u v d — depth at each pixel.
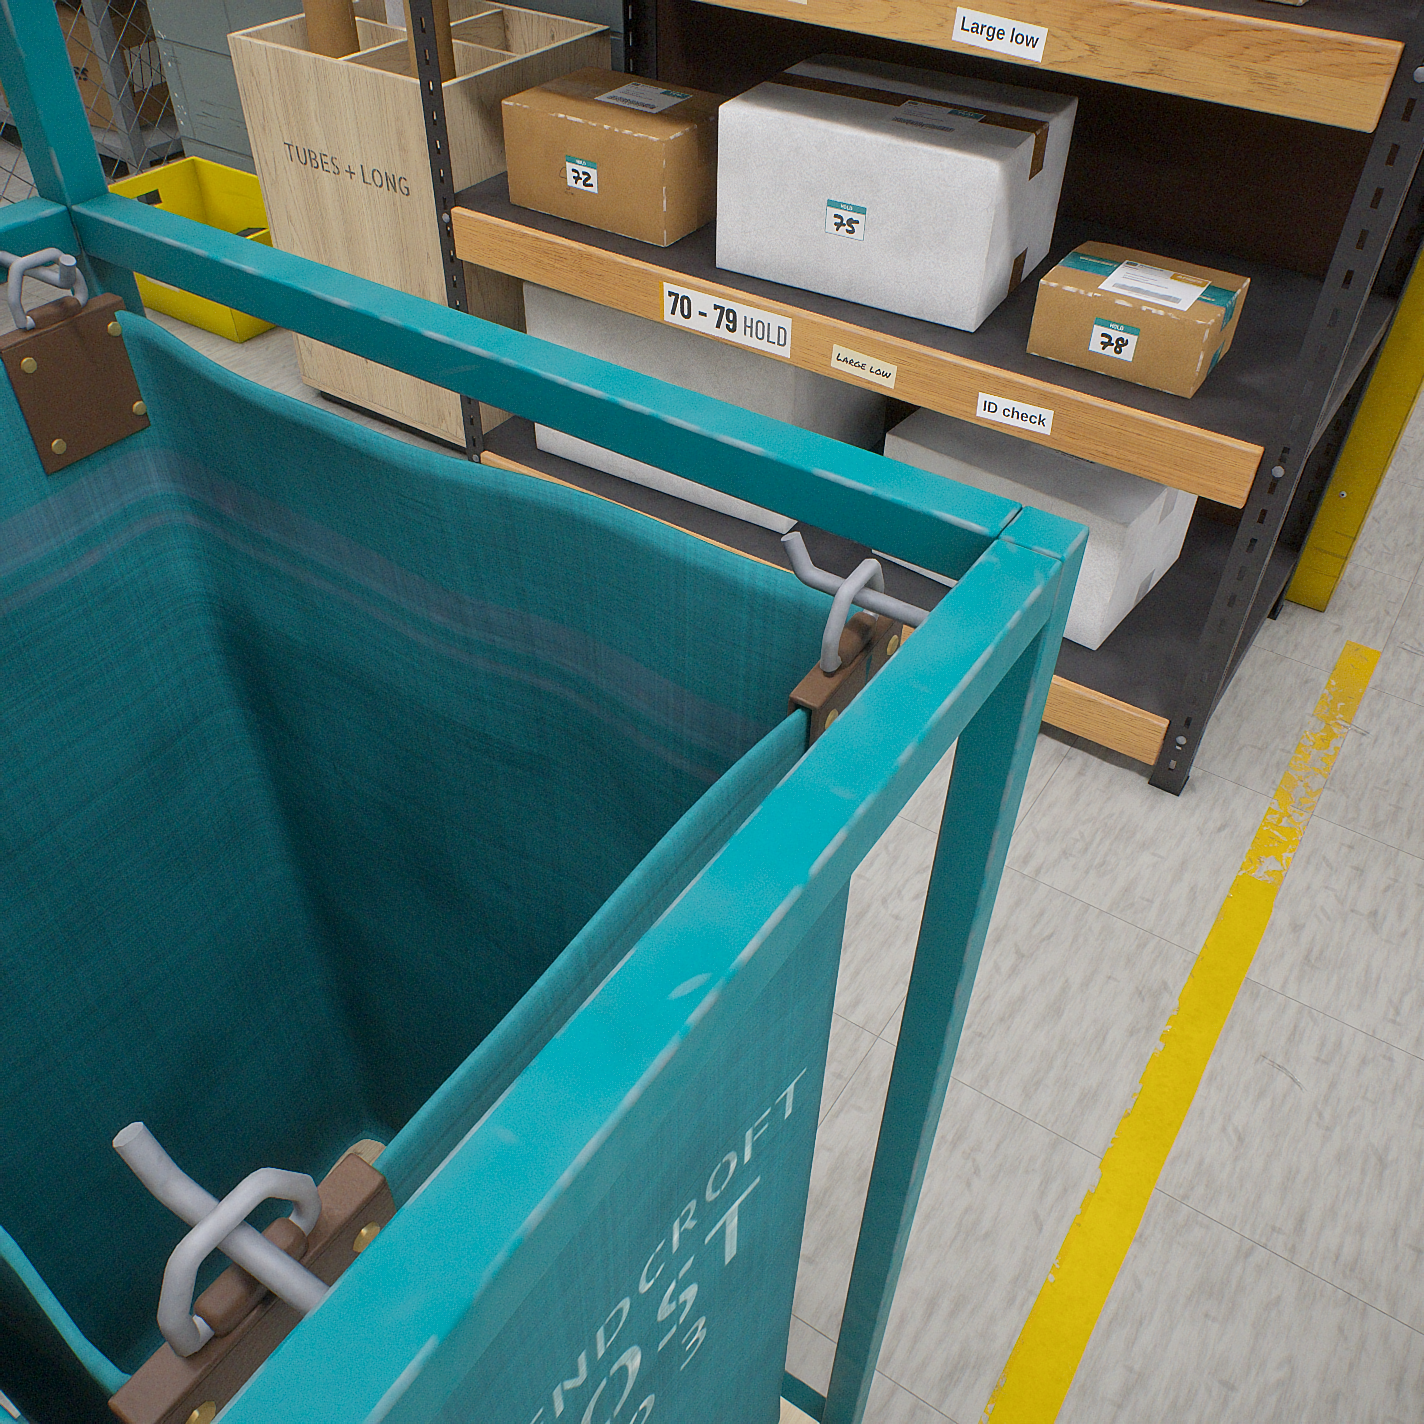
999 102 1.554
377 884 0.849
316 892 0.922
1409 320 1.671
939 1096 0.668
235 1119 0.991
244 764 0.850
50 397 0.627
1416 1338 1.162
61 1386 0.495
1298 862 1.586
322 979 1.011
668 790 0.600
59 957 0.778
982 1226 1.232
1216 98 1.177
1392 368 1.715
